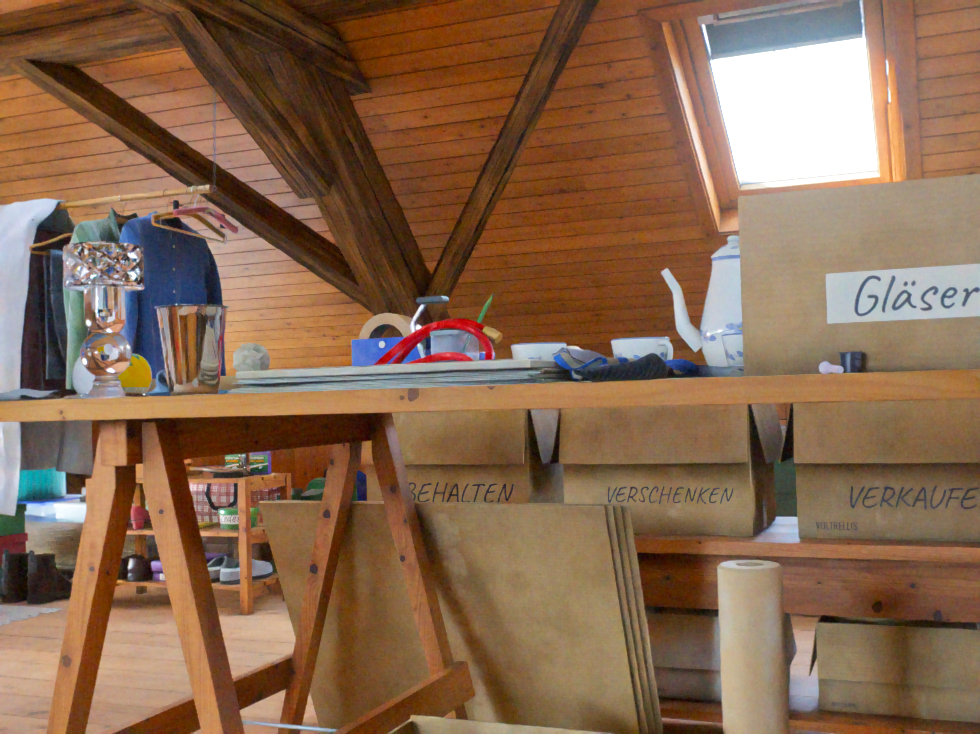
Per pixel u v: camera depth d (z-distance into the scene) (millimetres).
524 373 1221
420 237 5176
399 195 4943
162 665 3179
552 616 2001
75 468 4637
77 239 4059
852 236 1094
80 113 4571
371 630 2167
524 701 2099
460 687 1939
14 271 4244
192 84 4577
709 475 2250
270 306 5936
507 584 2010
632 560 1927
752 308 1128
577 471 2363
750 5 3733
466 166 4696
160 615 3937
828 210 1102
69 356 3994
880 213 1084
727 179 4674
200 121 4764
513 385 1161
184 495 1437
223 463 7122
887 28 3870
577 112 4312
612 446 2310
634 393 1110
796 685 2398
